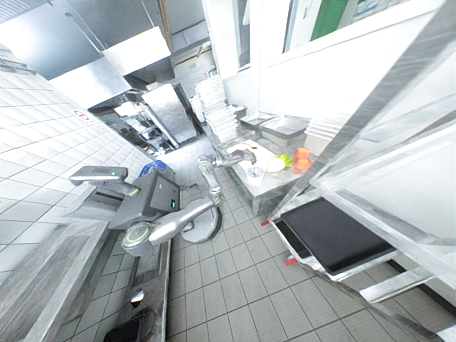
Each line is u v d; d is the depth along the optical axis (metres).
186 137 3.386
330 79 0.508
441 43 0.075
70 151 1.041
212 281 0.881
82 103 2.308
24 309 0.487
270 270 0.820
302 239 0.540
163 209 0.521
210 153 2.510
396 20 0.314
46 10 1.465
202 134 3.710
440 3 0.260
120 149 1.651
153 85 2.257
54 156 0.917
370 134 0.138
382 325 0.550
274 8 0.569
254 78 0.960
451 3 0.068
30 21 1.505
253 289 0.779
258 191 0.530
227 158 0.411
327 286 0.687
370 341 0.532
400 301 0.579
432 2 0.266
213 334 0.695
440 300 0.530
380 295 0.281
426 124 0.351
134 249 0.336
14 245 0.588
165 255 0.988
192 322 0.759
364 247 0.458
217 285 0.855
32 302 0.509
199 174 2.039
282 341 0.604
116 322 0.784
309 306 0.656
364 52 0.390
